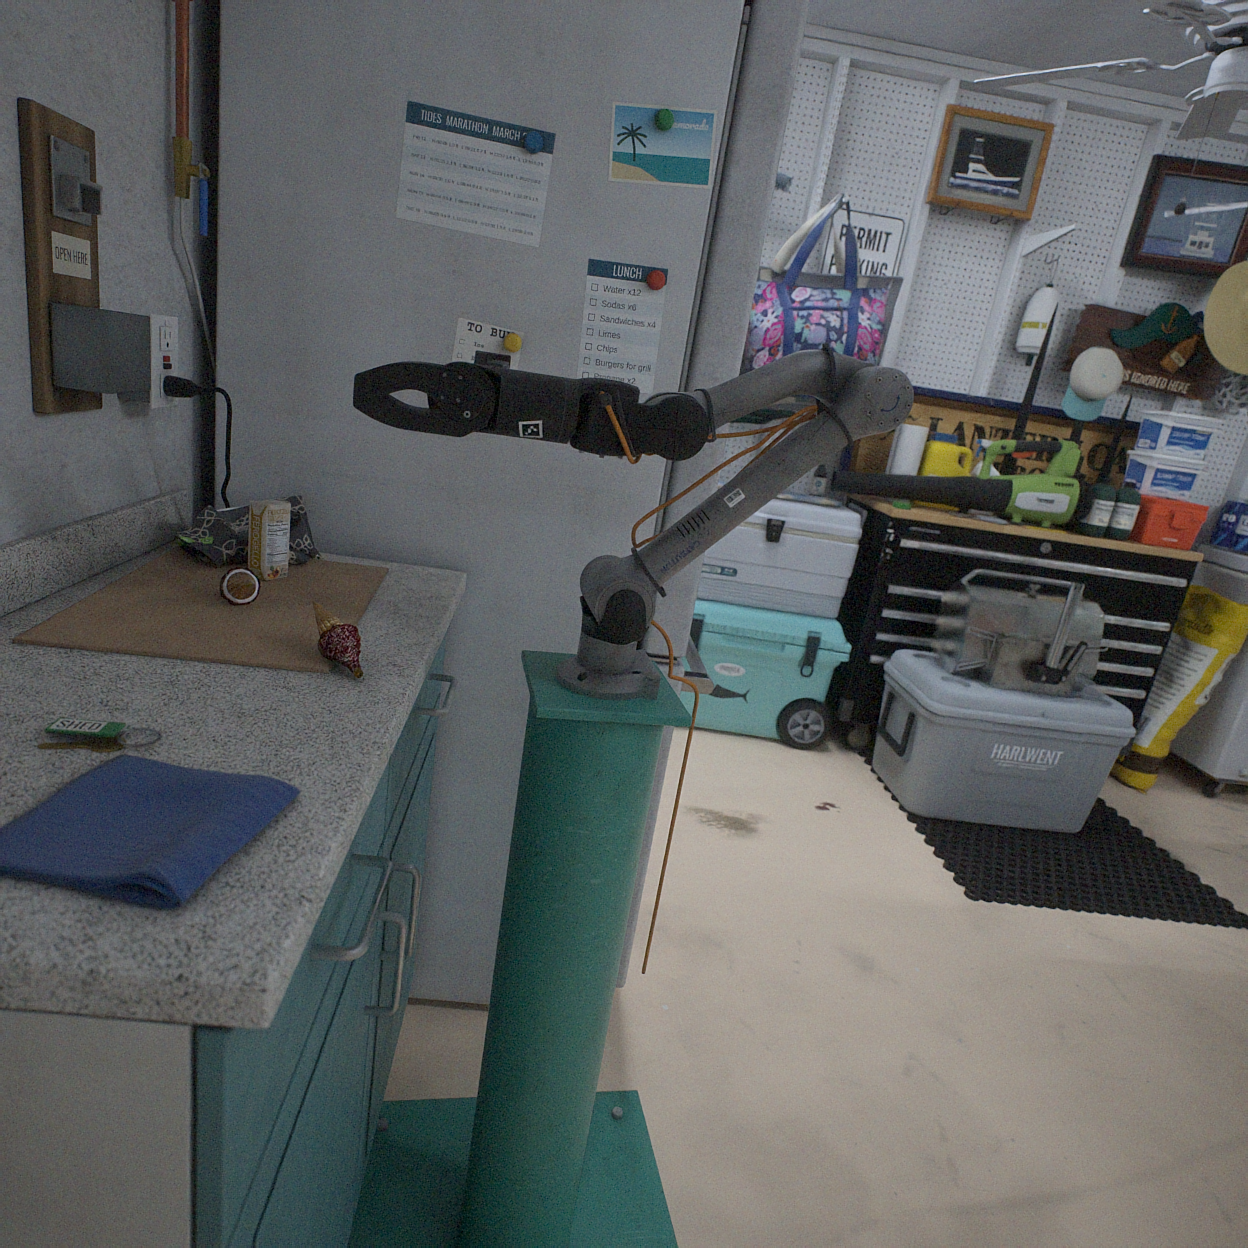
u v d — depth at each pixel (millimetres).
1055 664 2502
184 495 1207
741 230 1181
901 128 2940
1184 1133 1565
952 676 2617
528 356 1219
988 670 2584
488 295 1191
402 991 1304
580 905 912
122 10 928
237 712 707
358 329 1197
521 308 1198
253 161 1126
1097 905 2291
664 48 1109
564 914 914
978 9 2508
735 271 1197
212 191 1209
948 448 2958
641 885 1505
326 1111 747
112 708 680
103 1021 425
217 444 1236
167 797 557
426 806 1306
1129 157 3004
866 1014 1743
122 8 927
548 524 1296
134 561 1071
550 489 1279
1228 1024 1893
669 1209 1265
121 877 462
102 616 859
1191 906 2353
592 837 887
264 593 1012
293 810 578
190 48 1091
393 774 916
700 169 1155
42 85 811
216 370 1206
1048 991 1909
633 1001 1676
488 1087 1028
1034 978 1947
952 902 2206
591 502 1288
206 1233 474
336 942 705
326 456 1248
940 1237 1289
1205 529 3444
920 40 2771
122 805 542
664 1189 1295
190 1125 451
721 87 1126
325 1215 818
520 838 928
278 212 1146
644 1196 1266
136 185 1003
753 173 1160
